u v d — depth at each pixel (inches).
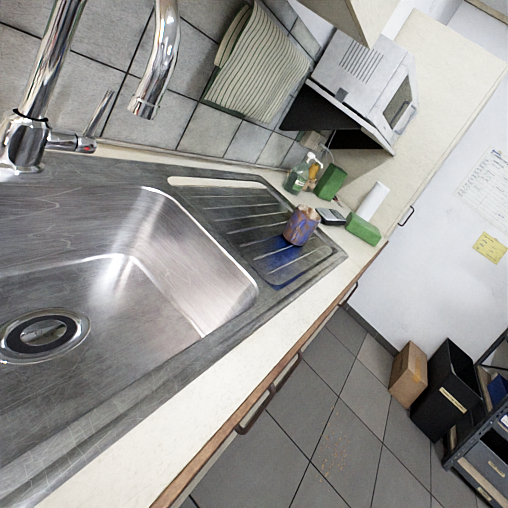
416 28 48.14
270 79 26.55
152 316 17.53
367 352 70.92
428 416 59.38
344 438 47.21
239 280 18.08
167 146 24.48
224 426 10.22
